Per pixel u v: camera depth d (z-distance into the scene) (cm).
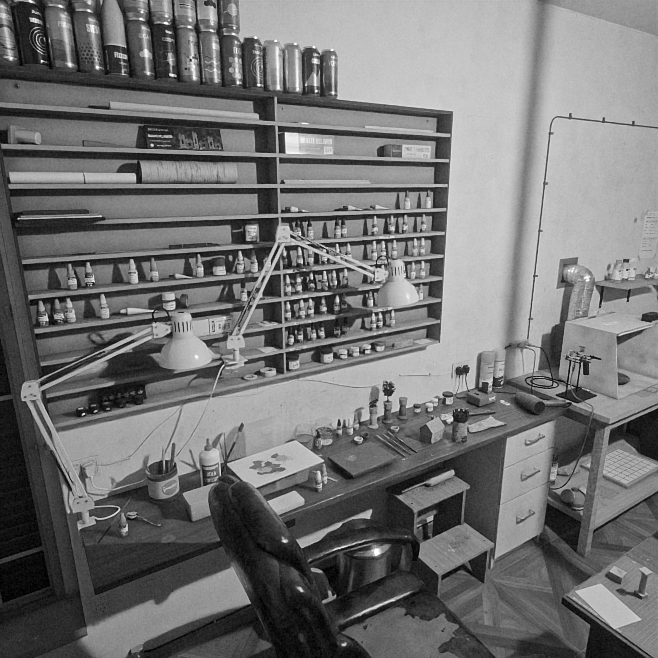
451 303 240.9
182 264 167.3
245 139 168.7
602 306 313.7
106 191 150.1
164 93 152.2
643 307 341.8
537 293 275.1
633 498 272.9
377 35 186.4
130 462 174.2
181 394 172.0
